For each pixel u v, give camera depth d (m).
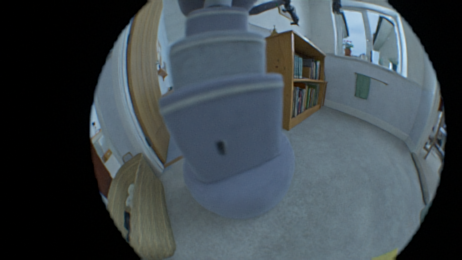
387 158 0.431
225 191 0.241
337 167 0.488
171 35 0.911
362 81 0.847
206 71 0.161
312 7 0.630
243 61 0.190
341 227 0.211
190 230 0.199
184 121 0.154
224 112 0.193
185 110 0.146
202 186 0.244
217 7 0.090
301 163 0.547
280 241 0.218
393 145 0.532
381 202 0.208
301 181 0.447
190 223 0.228
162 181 0.363
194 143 0.185
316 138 0.746
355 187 0.351
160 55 0.840
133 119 0.206
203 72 0.158
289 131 0.844
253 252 0.178
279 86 0.232
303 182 0.441
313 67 0.870
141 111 0.285
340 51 0.981
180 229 0.182
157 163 0.393
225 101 0.183
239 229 0.258
